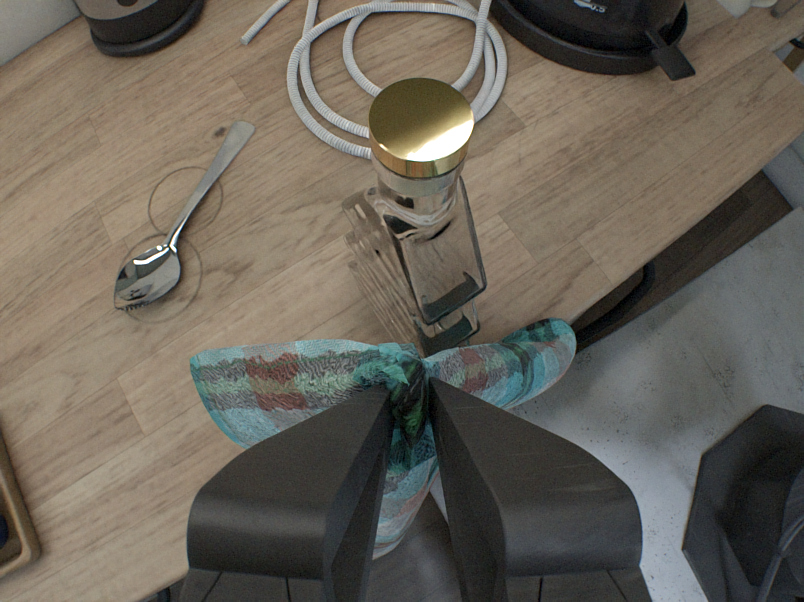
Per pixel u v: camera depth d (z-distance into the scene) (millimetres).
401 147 142
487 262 343
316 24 410
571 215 354
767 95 397
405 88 149
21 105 390
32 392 312
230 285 337
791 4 610
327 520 68
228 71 394
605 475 75
